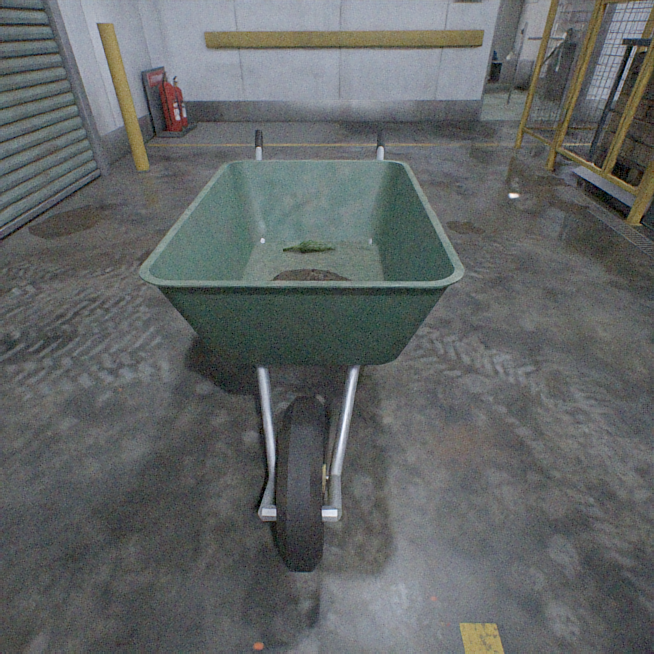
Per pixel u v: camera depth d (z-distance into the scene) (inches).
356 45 181.00
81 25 123.88
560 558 36.48
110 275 78.30
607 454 45.25
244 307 30.08
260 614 33.13
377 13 175.31
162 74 165.22
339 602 33.79
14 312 68.33
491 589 34.51
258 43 181.16
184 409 50.87
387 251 49.56
